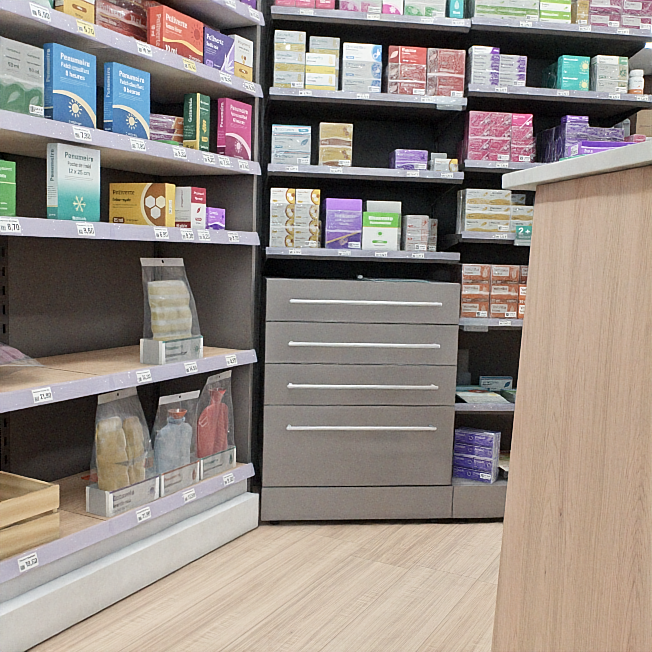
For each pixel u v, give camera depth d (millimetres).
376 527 2518
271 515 2486
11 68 1587
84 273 2295
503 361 2958
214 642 1750
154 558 2038
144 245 2516
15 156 2049
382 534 2456
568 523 1167
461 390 2695
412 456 2524
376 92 2452
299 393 2457
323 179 2632
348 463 2499
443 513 2556
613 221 1053
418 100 2453
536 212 1292
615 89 2546
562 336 1195
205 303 2513
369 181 2654
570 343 1169
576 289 1153
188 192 2131
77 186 1765
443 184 2680
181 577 2089
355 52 2433
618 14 2522
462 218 2559
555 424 1214
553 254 1228
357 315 2454
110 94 1846
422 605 1967
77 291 2276
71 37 1745
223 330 2488
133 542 2027
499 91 2478
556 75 2604
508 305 2576
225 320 2482
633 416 999
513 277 2568
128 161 2136
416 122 2813
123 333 2460
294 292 2422
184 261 2540
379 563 2226
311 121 2779
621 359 1029
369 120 2804
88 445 2361
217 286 2487
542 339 1263
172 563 2106
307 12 2380
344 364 2472
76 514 1967
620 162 1001
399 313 2470
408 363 2490
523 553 1324
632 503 998
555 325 1218
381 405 2505
